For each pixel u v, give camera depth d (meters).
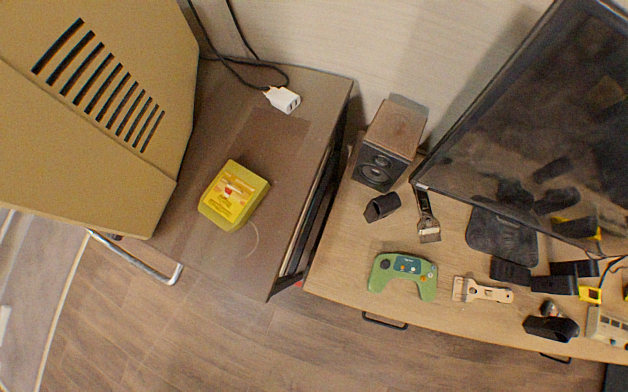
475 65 0.308
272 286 0.296
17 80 0.090
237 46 0.424
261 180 0.321
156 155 0.267
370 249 0.469
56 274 0.878
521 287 0.438
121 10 0.157
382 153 0.361
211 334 0.845
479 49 0.280
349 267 0.457
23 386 0.641
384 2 0.272
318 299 0.908
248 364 0.811
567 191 0.259
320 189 0.611
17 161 0.107
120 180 0.217
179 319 0.858
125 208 0.234
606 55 0.102
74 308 0.829
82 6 0.116
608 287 0.426
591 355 0.369
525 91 0.169
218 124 0.379
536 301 0.425
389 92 0.443
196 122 0.381
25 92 0.098
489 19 0.233
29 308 0.797
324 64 0.428
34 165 0.121
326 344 0.848
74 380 0.705
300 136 0.370
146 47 0.205
